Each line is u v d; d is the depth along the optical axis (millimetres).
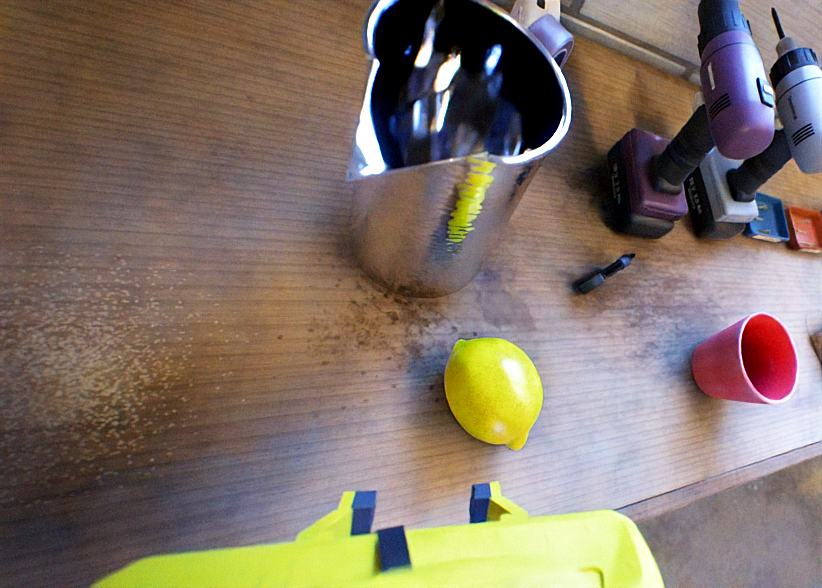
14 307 257
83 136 293
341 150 384
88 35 309
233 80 352
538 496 398
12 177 270
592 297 492
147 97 318
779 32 519
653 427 490
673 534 1465
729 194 580
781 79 498
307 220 354
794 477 1882
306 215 355
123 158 302
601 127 575
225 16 361
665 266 571
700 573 1483
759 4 605
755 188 569
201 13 352
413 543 181
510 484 387
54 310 265
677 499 482
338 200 371
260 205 339
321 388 329
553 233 486
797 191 825
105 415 264
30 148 278
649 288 545
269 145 354
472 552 182
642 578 177
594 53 608
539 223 479
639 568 183
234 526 283
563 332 459
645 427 484
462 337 398
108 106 305
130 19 325
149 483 268
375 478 332
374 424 342
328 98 390
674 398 519
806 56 485
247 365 309
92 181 290
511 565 92
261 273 328
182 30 342
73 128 292
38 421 249
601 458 444
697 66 707
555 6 443
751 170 551
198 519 275
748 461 559
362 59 417
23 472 243
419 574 85
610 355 484
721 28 411
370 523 214
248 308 318
